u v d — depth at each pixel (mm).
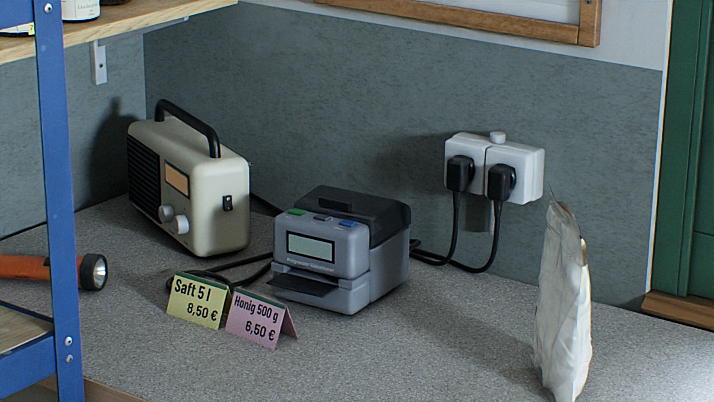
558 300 1757
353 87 2246
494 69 2093
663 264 2035
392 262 2072
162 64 2462
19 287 2104
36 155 2329
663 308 2025
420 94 2178
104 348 1918
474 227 2186
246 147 2403
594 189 2052
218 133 2431
